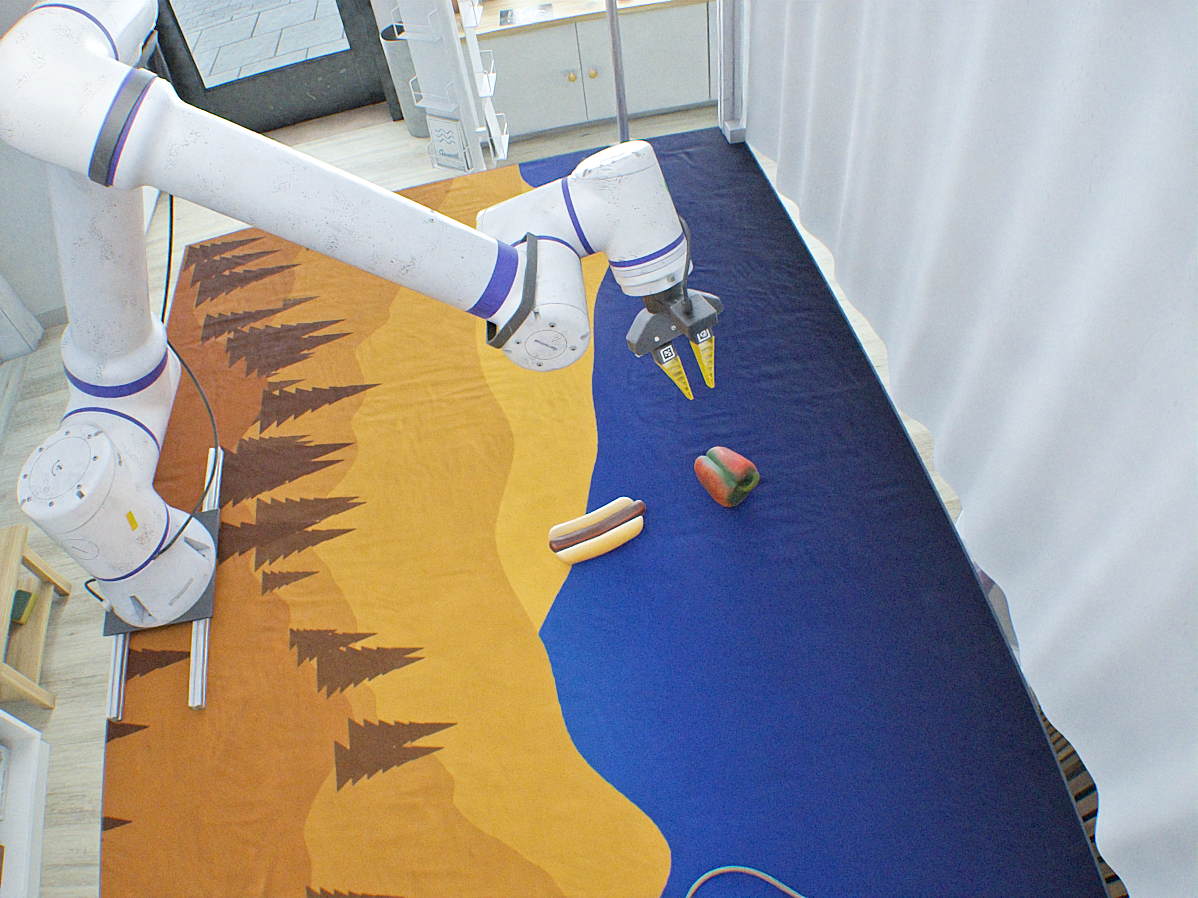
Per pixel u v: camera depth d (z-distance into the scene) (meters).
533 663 1.104
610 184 0.933
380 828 0.981
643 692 1.064
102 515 0.995
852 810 0.940
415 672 1.110
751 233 1.587
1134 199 0.643
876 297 1.353
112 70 0.642
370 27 3.246
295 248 1.712
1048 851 0.869
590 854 0.943
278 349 1.526
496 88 3.138
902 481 1.217
